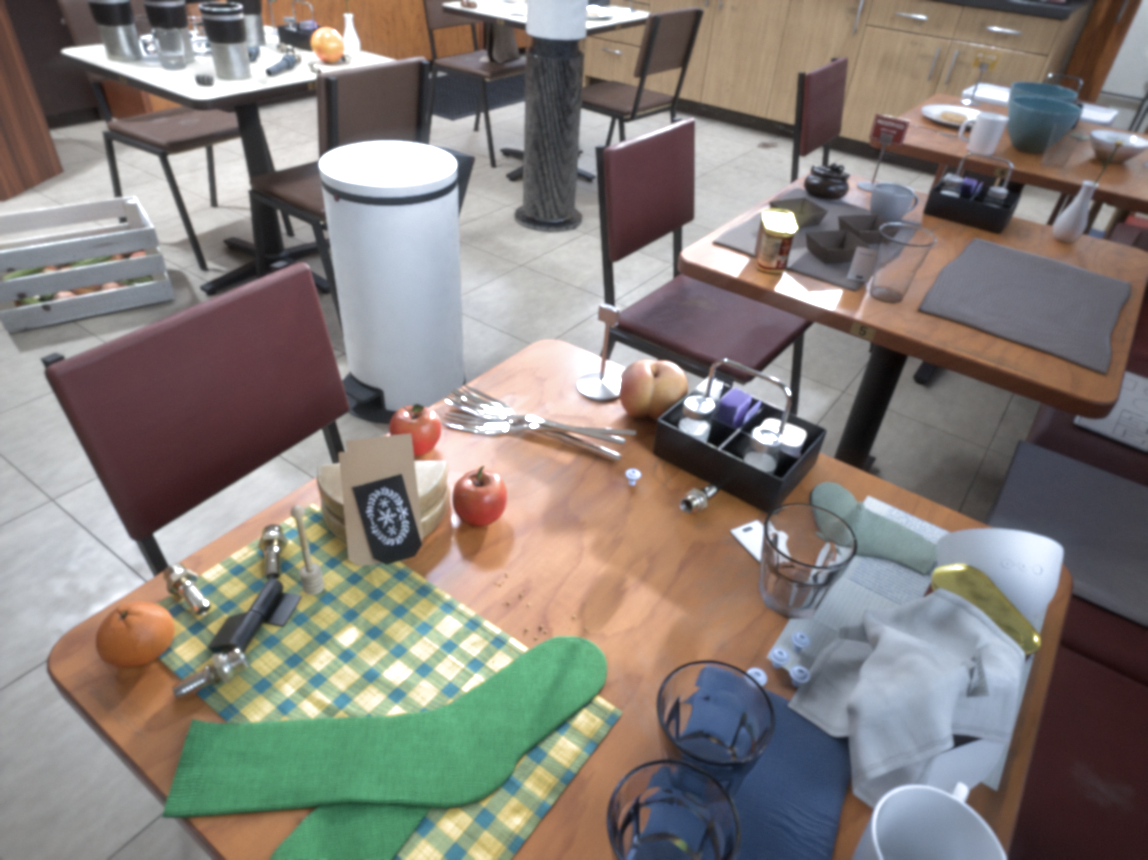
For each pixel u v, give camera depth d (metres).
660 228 1.872
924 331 1.254
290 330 1.101
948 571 0.708
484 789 0.593
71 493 1.869
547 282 2.954
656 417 0.978
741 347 1.753
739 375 1.685
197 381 0.998
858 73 4.294
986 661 0.620
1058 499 1.377
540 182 3.249
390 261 1.906
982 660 0.623
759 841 0.576
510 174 3.808
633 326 1.811
